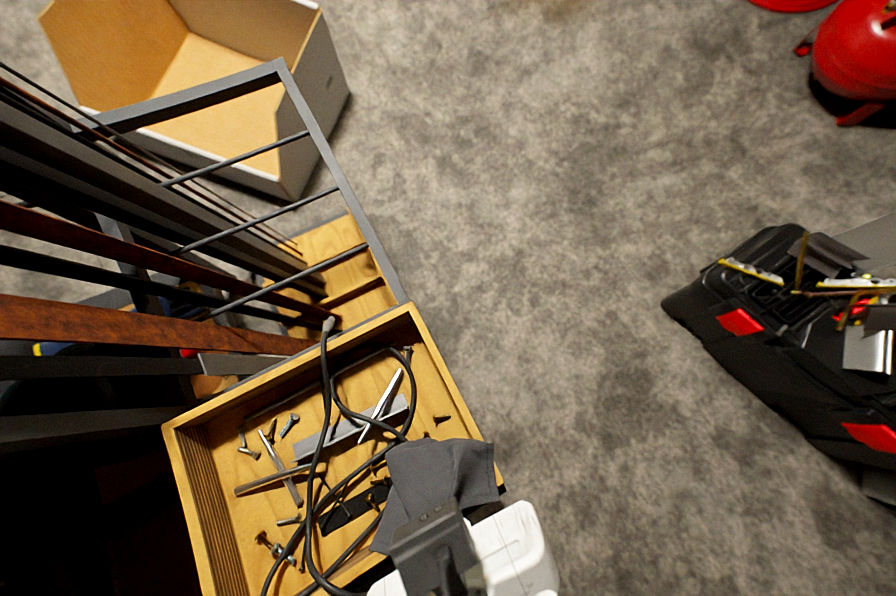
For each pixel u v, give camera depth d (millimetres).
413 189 1433
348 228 1331
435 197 1424
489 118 1507
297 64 1208
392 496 570
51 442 454
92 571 952
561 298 1323
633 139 1477
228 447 612
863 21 1309
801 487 1184
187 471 550
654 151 1463
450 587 370
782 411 1220
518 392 1243
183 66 1549
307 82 1275
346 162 1461
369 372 638
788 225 1051
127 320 542
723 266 1061
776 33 1570
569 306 1315
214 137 1478
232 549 567
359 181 1441
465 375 1257
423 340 651
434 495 526
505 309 1313
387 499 571
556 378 1254
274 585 569
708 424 1221
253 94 1526
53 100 1508
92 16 1314
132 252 587
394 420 619
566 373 1258
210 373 619
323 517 584
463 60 1572
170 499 981
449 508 375
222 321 1088
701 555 1139
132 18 1405
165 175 815
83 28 1302
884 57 1293
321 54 1306
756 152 1454
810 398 1076
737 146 1461
